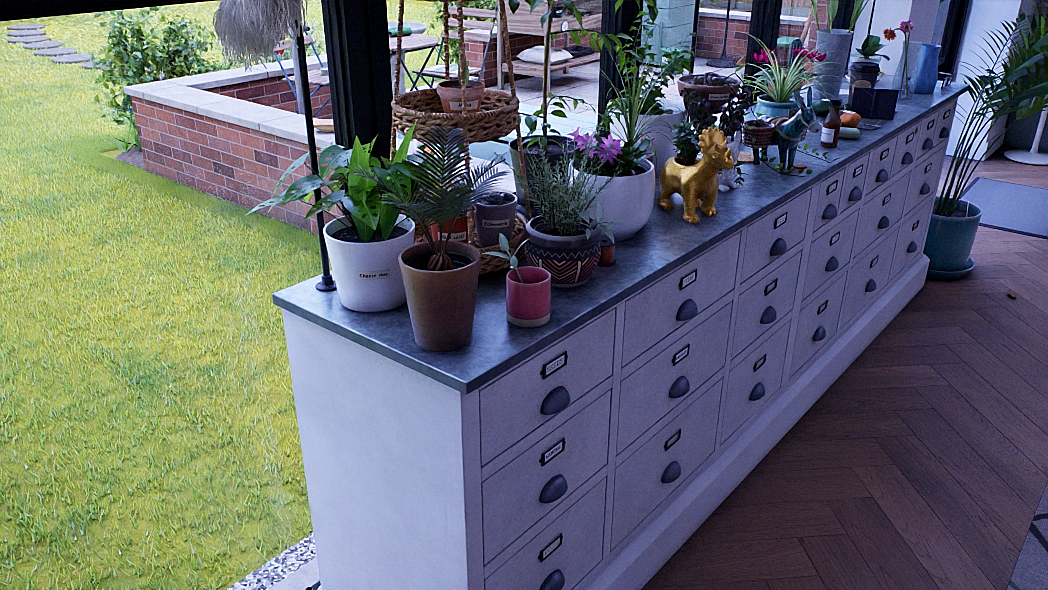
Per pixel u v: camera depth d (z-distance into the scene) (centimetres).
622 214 171.7
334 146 134.4
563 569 176.2
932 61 306.0
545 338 139.9
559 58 718.6
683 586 207.1
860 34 354.1
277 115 453.4
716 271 194.5
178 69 569.5
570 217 151.1
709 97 216.5
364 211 132.6
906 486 242.3
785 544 220.5
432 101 166.4
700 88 215.9
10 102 727.5
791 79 256.0
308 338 154.4
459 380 127.2
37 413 290.3
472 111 155.7
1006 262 390.9
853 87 282.1
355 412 152.7
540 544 165.2
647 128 190.4
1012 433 266.4
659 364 184.6
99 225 457.8
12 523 239.8
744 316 216.6
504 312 147.5
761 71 280.7
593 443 170.6
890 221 303.4
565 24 698.3
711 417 218.6
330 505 171.4
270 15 128.2
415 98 163.7
